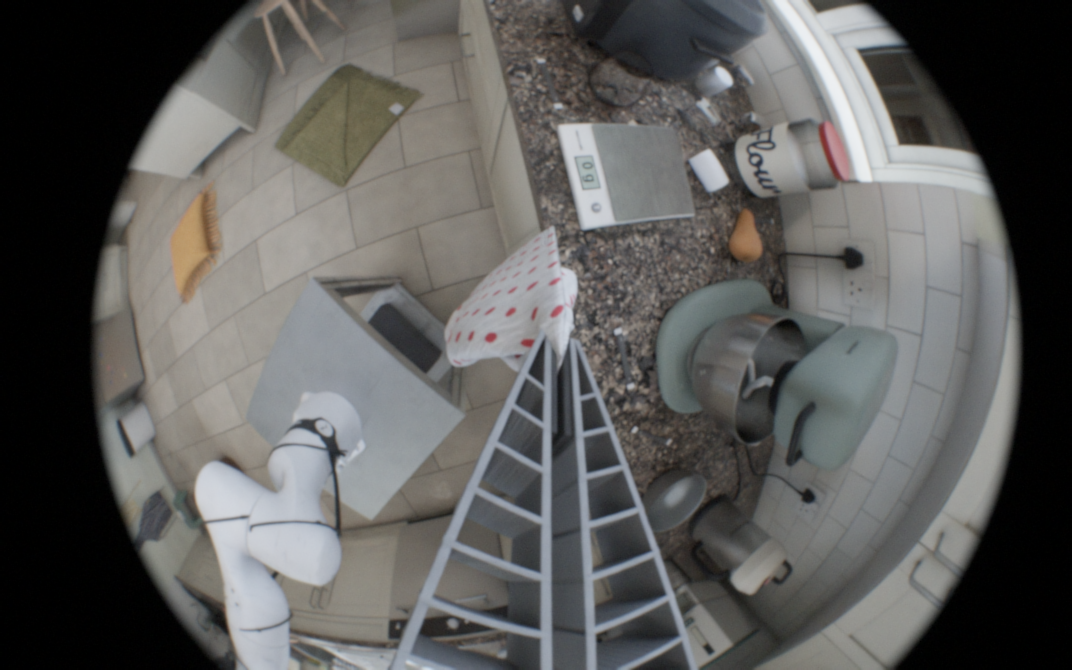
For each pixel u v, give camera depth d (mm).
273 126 650
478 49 507
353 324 476
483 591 892
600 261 422
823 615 292
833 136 225
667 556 715
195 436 793
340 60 654
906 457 259
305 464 308
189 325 698
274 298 937
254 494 190
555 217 387
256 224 798
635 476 557
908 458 252
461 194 1113
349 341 480
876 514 318
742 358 316
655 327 478
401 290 1023
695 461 607
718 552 560
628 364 473
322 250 978
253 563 150
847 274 389
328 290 462
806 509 581
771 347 424
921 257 190
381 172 974
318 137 787
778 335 398
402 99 875
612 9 200
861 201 292
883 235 270
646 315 467
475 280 1229
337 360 480
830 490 500
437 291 1193
